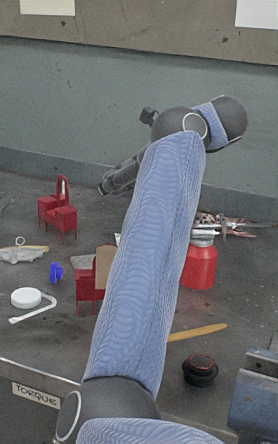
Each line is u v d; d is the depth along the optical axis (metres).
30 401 0.888
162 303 0.687
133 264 0.699
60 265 1.111
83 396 0.621
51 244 1.190
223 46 1.242
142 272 0.691
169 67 1.322
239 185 1.366
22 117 1.527
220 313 0.987
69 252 1.162
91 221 1.305
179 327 0.942
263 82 1.254
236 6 1.201
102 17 1.322
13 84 1.499
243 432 0.644
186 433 0.484
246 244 1.239
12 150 1.541
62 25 1.367
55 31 1.380
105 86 1.402
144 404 0.622
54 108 1.480
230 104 0.865
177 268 0.718
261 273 1.124
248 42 1.219
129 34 1.313
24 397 0.890
